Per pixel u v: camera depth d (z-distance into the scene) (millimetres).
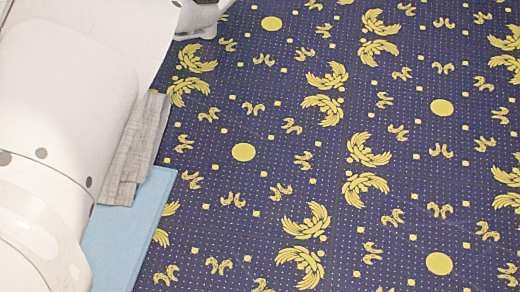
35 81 404
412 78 814
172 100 784
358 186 726
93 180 412
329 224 699
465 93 804
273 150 749
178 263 669
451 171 741
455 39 852
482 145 762
